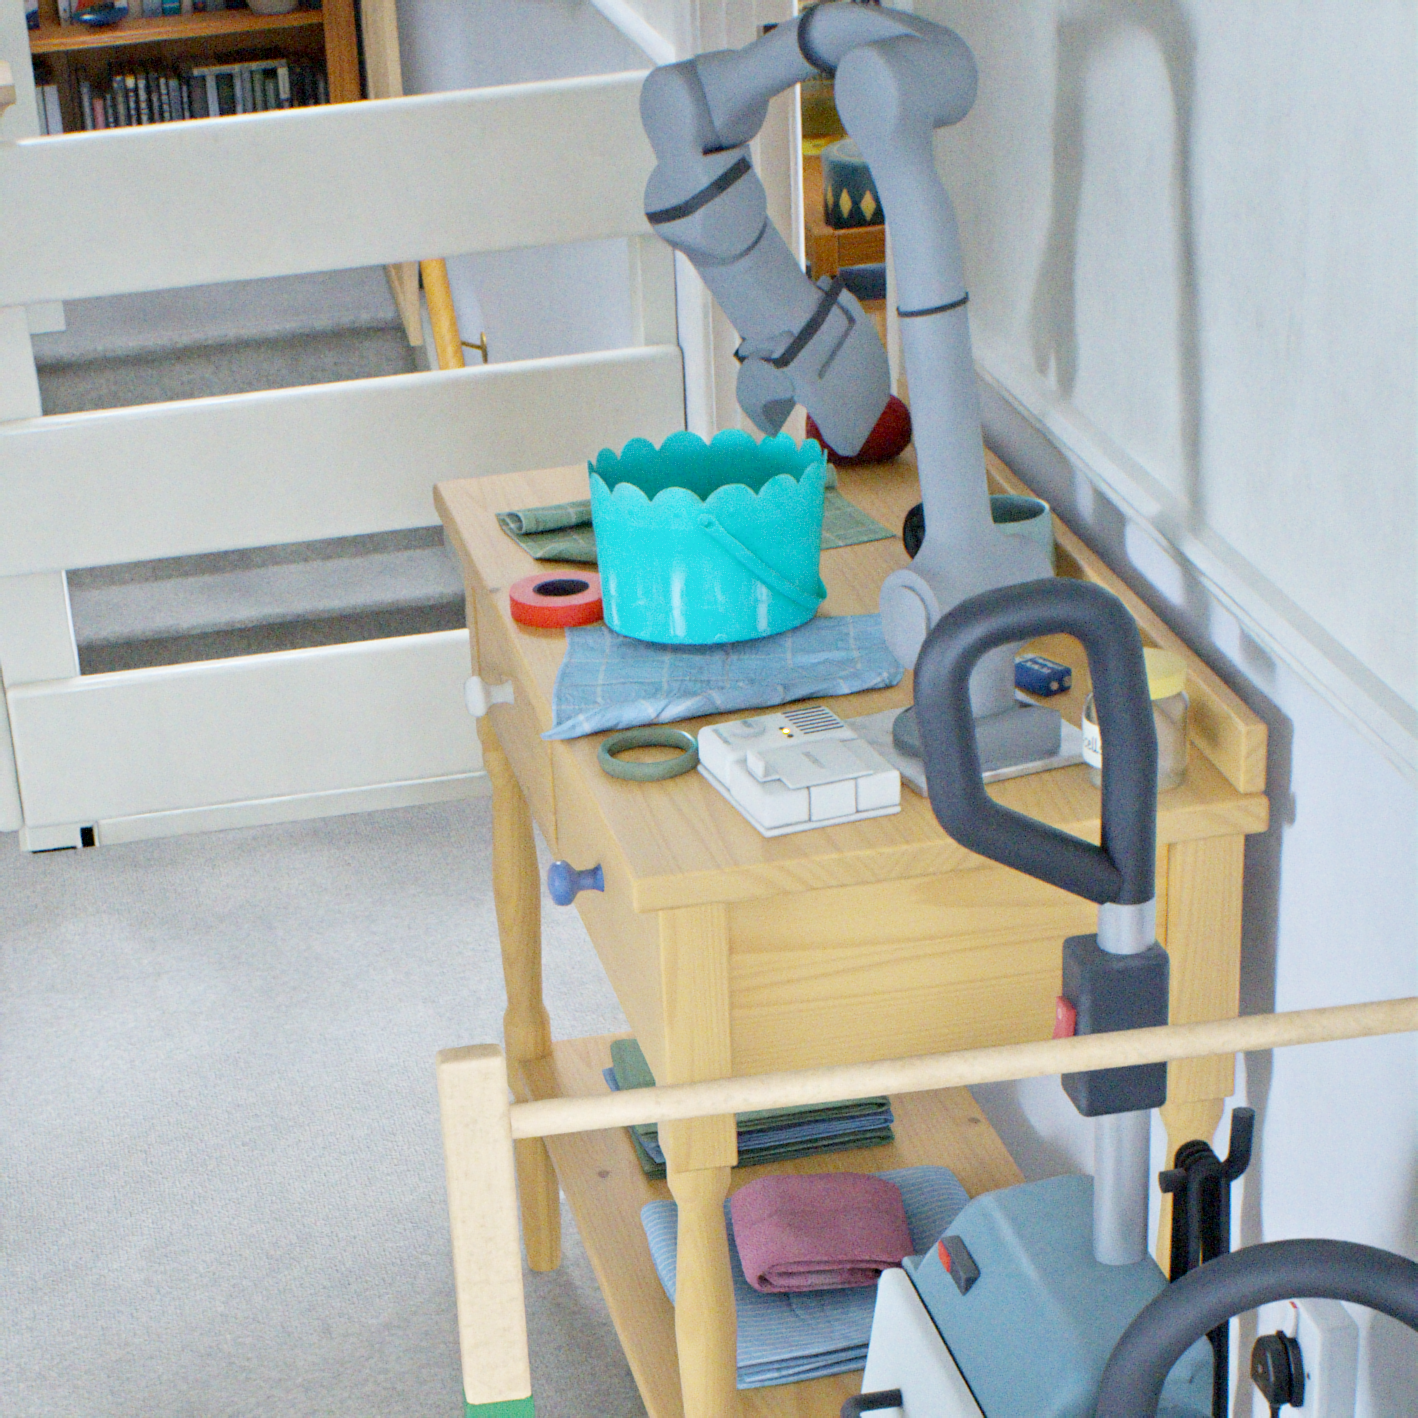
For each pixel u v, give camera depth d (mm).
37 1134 3848
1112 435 2702
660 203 2566
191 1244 3607
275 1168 3737
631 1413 3263
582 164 4188
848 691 2626
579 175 4194
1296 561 2351
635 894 2371
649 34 4206
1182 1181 2069
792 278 2613
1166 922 2479
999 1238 2135
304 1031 4021
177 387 6755
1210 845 2437
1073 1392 2000
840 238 4181
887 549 2912
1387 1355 2390
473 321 6136
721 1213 2537
